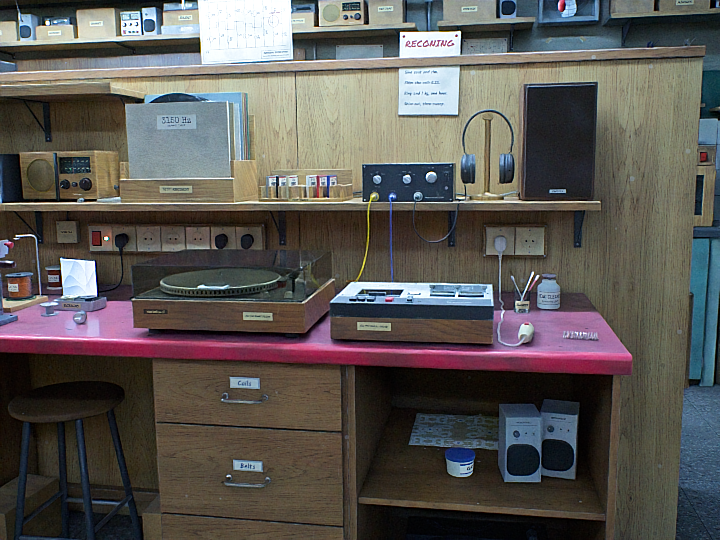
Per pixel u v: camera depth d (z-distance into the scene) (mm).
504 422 1736
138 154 2090
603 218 2113
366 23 4327
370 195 1964
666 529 2220
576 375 2094
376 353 1549
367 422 1811
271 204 2005
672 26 4171
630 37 4219
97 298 2047
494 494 1688
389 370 2232
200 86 2266
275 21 2191
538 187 1905
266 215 2293
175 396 1686
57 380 2518
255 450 1671
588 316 1833
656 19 4054
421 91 2146
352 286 1790
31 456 2533
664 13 3905
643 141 2061
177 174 2078
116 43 4527
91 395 2073
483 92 2118
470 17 4107
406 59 2137
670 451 2182
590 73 2058
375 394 1942
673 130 2043
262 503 1689
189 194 2052
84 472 1985
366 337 1588
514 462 1728
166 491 1729
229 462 1688
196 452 1699
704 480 2762
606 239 2120
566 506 1625
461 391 2250
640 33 4207
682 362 2136
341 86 2189
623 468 2215
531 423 1719
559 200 1939
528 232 2122
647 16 3924
